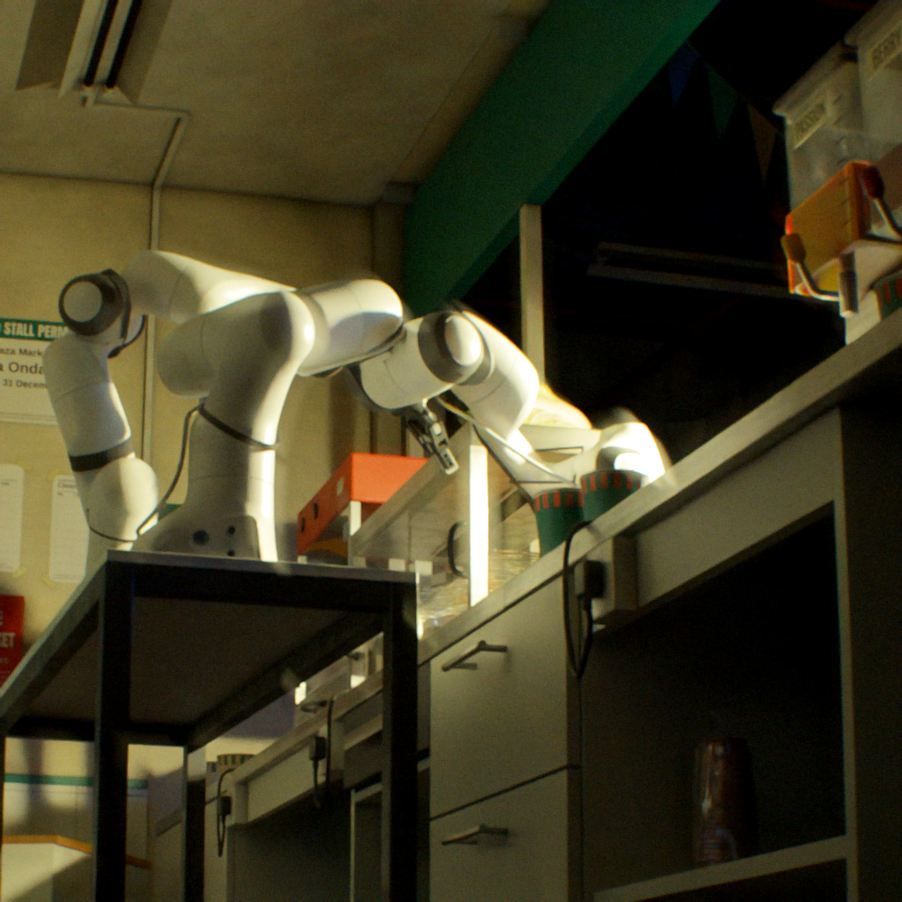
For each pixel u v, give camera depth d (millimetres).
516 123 5016
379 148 5696
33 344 5782
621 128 10078
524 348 4890
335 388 5968
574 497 2745
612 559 2328
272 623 2801
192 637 2898
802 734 2541
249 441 2678
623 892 2348
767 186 10233
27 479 5708
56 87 5329
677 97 5952
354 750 3468
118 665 2443
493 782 2733
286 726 5745
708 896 2249
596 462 3146
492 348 3017
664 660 2516
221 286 3470
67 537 5702
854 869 1785
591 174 10603
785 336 11700
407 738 2523
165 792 5632
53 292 5828
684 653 2524
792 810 2518
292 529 5857
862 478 1856
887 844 1793
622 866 2454
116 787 2416
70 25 4993
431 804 3008
